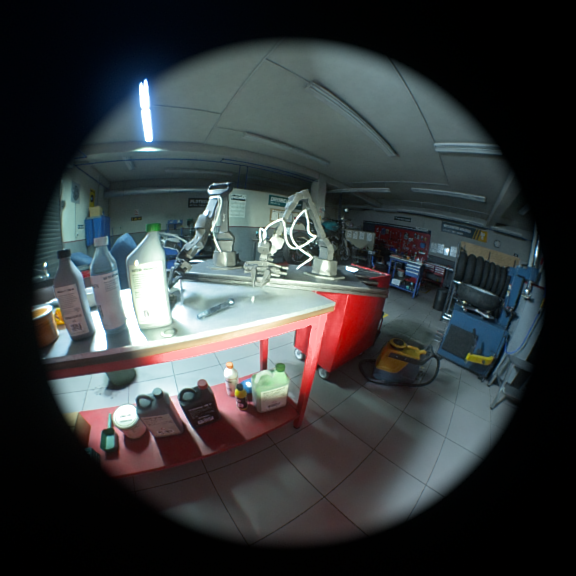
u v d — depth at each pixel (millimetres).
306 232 5680
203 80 1054
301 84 1278
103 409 559
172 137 2341
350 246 4092
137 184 4328
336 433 942
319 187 5306
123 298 535
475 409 836
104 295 286
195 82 1054
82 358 225
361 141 2604
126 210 4425
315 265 914
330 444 861
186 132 2293
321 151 3470
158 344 358
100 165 2297
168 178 5004
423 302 3757
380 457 718
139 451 456
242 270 891
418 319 2776
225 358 1616
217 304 598
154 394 567
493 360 1006
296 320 619
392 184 4656
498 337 1036
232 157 3552
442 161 2164
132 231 4856
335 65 880
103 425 473
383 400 1196
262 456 763
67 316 222
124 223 4542
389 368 1367
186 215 6028
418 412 1007
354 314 1259
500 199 1943
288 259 3161
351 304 1189
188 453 554
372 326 1558
